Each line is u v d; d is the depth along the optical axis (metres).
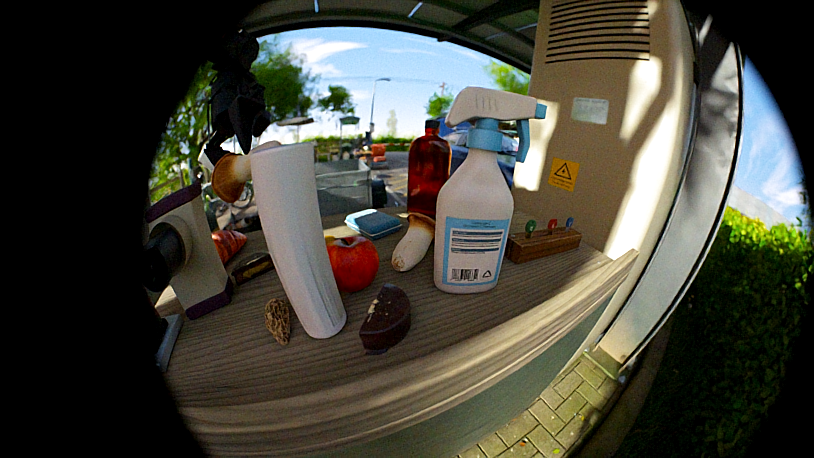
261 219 0.088
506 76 12.965
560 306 0.178
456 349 0.128
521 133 0.180
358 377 0.133
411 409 0.110
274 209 0.087
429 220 0.285
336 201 1.505
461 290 0.238
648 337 0.849
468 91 0.142
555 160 0.654
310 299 0.127
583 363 1.066
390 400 0.091
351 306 0.197
